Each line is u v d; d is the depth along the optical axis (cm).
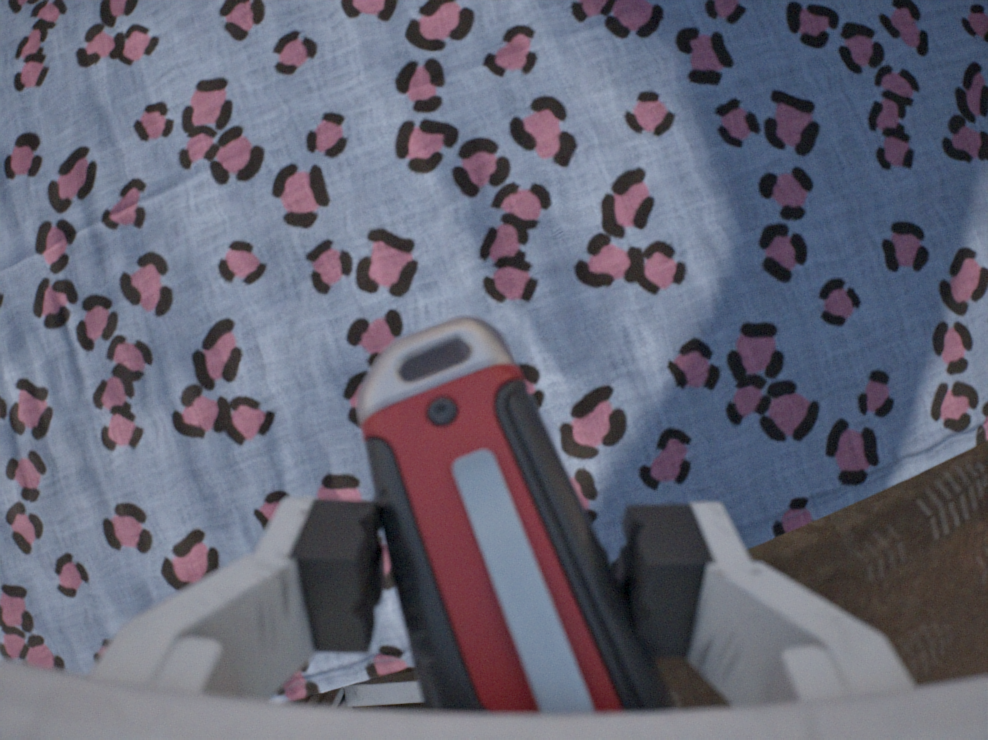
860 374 21.5
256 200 21.9
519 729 5.1
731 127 21.6
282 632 8.4
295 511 9.5
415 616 9.2
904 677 6.1
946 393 21.4
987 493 104.1
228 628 7.5
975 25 21.4
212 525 21.9
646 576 8.5
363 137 21.8
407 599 9.4
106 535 22.0
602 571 9.2
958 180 21.4
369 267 21.8
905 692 5.2
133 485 22.0
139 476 22.0
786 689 6.4
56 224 22.1
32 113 22.1
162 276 22.0
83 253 22.0
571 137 21.7
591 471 21.7
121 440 22.0
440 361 11.6
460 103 21.8
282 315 21.9
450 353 11.5
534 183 21.7
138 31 22.0
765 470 21.6
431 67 21.8
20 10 22.2
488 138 21.8
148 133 22.0
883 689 6.0
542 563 9.2
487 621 9.0
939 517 104.3
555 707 8.1
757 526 21.6
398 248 21.8
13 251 22.1
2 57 22.2
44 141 22.1
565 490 9.8
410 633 9.2
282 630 8.4
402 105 21.8
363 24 21.9
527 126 21.8
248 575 8.0
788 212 21.6
